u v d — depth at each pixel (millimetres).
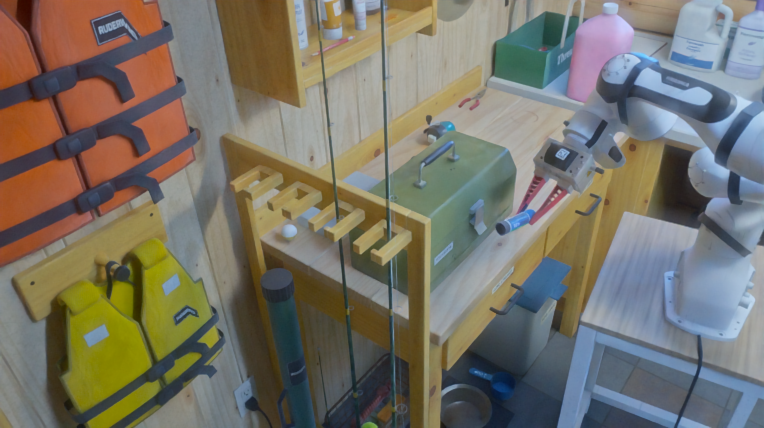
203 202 1338
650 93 1031
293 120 1473
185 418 1537
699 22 2079
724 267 1284
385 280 1336
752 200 1145
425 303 1141
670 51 2208
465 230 1345
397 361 2204
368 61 1622
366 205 1104
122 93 977
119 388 1210
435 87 1937
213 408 1611
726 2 2249
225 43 1227
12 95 851
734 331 1285
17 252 954
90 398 1169
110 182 1021
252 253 1468
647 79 1045
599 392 2011
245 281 1538
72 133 935
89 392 1161
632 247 1523
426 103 1887
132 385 1225
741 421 1781
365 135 1727
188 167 1272
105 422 1215
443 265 1317
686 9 2096
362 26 1362
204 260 1400
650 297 1384
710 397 2142
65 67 887
